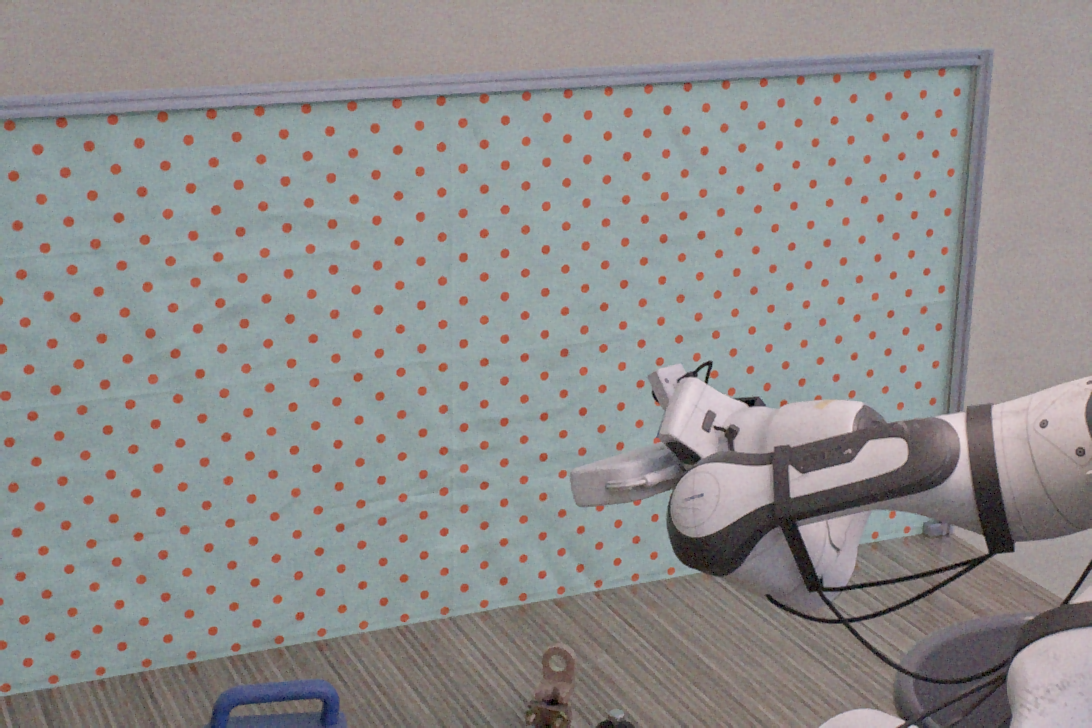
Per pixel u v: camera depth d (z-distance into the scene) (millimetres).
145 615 2069
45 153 1878
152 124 1915
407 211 2062
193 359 2007
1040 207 2566
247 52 2049
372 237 2053
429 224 2078
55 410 1959
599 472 1585
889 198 2331
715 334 2280
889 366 2407
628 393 2252
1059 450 1299
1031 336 2625
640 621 2229
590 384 2226
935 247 2383
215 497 2064
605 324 2210
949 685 1654
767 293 2295
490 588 2249
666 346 2255
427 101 2035
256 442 2065
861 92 2268
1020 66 2483
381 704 2016
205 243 1975
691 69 2138
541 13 2179
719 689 2058
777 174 2251
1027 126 2516
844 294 2344
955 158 2356
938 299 2410
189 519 2058
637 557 2327
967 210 2367
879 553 2442
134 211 1933
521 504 2233
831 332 2353
